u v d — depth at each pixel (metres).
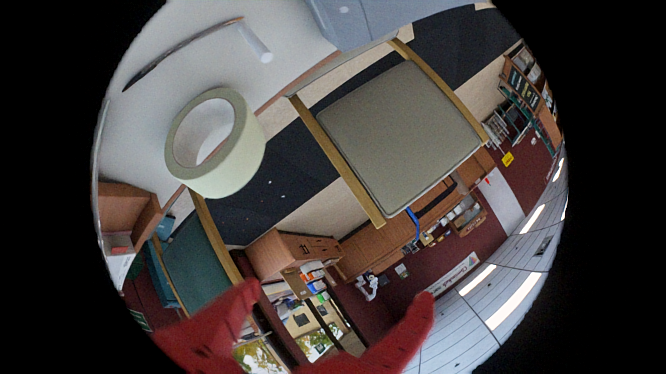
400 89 0.670
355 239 5.363
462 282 5.949
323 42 0.273
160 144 0.250
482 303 3.414
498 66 2.603
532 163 4.256
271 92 0.300
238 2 0.169
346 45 0.239
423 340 0.065
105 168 0.192
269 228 2.790
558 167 4.603
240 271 2.593
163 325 1.094
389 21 0.225
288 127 1.589
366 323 4.565
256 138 0.233
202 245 0.720
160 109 0.213
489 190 6.453
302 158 1.986
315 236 4.037
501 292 3.069
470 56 1.987
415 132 0.637
